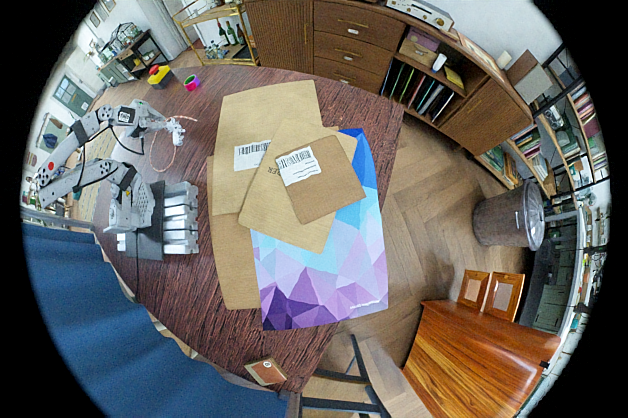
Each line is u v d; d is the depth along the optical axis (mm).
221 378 210
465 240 1034
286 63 979
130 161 301
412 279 993
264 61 999
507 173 976
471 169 1143
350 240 267
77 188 73
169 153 301
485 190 1111
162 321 232
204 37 1140
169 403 77
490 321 460
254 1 503
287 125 295
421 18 414
